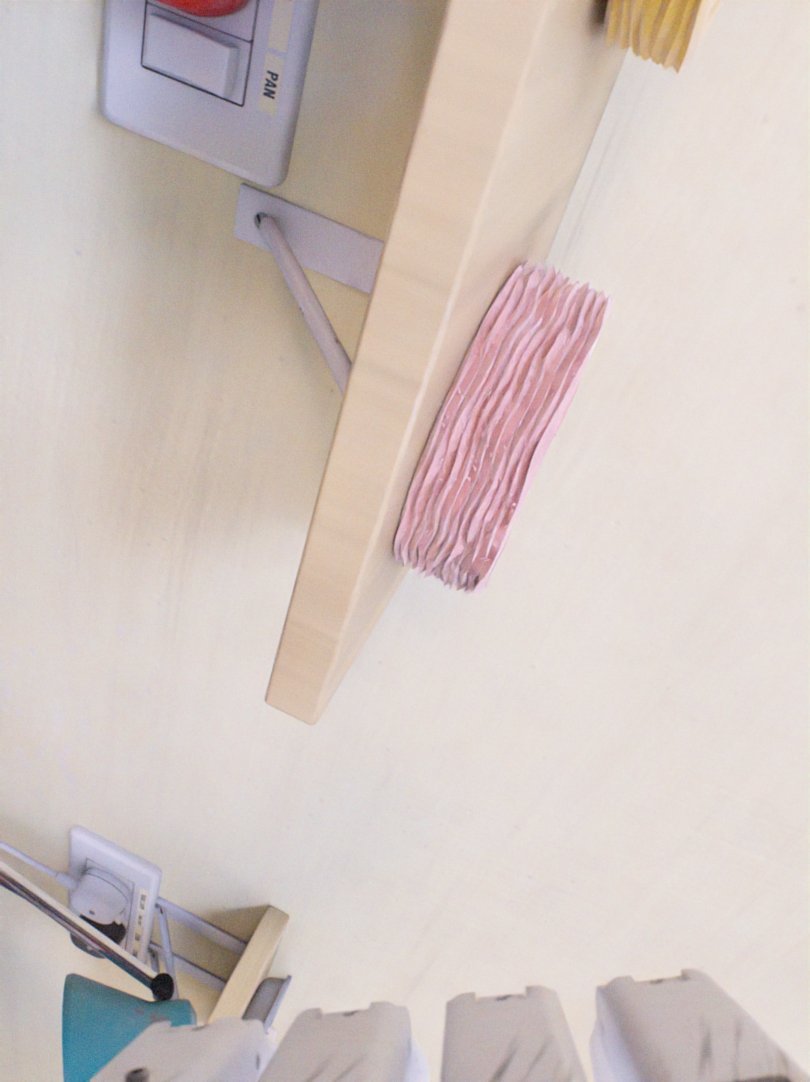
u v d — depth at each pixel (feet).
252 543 1.579
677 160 1.010
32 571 1.844
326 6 1.047
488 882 1.894
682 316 1.105
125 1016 1.819
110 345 1.443
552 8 0.508
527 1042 0.292
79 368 1.493
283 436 1.423
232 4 1.019
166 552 1.669
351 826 1.953
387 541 0.843
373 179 1.144
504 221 0.675
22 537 1.794
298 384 1.359
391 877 2.010
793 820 1.501
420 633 1.559
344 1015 0.361
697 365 1.132
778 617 1.294
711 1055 0.262
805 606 1.269
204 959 2.583
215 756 1.985
